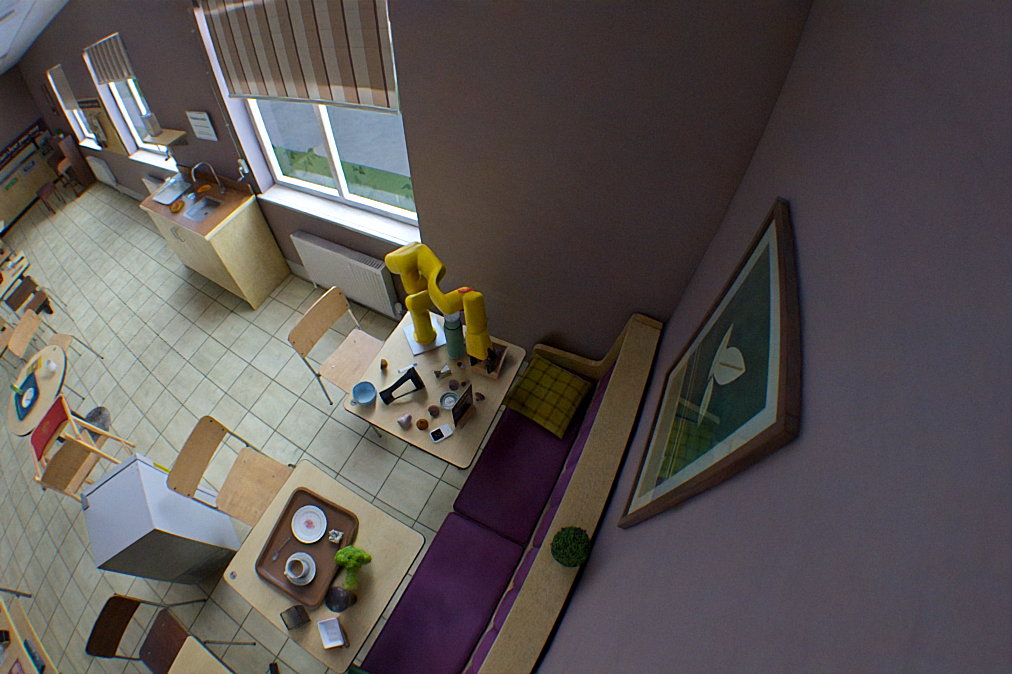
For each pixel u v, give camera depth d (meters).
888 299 0.289
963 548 0.113
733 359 0.690
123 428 2.406
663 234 1.467
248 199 2.597
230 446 2.412
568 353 2.282
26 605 1.339
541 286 2.047
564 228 1.688
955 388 0.171
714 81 0.953
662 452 0.929
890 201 0.309
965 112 0.170
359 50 1.422
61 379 1.826
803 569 0.270
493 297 2.311
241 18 1.463
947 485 0.150
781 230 0.606
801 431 0.386
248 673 1.569
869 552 0.200
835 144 0.479
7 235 4.320
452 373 1.961
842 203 0.432
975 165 0.166
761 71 0.855
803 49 0.694
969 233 0.177
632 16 0.919
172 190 2.767
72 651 1.287
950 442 0.161
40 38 2.245
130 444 2.275
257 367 2.792
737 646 0.295
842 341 0.360
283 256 3.201
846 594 0.200
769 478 0.415
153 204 2.671
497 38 1.153
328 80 1.613
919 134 0.252
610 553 0.996
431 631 1.500
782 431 0.394
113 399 2.546
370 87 1.561
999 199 0.139
